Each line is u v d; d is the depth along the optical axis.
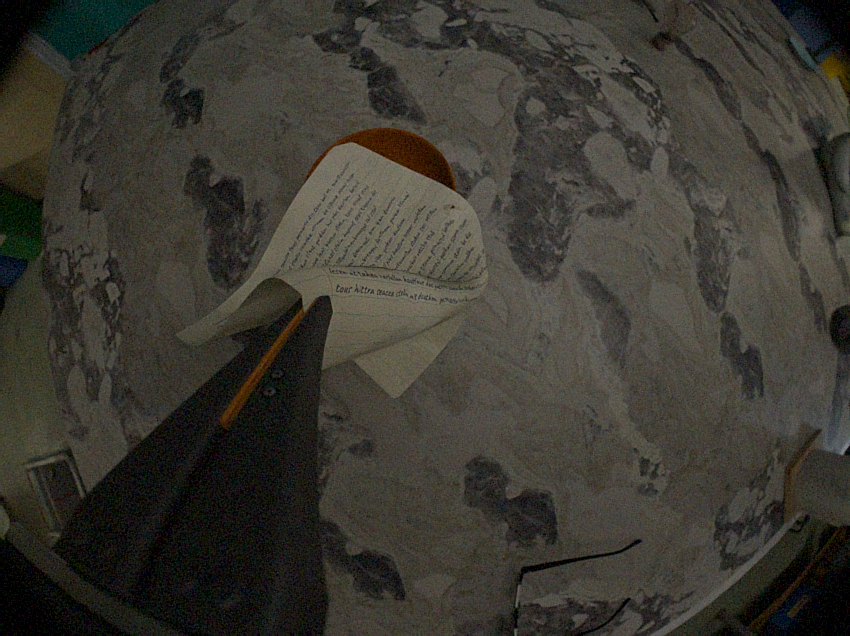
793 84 0.337
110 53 0.338
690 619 0.943
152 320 0.296
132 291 0.298
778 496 0.274
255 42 0.326
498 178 0.307
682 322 0.295
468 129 0.311
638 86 0.320
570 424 0.288
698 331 0.295
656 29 0.332
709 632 0.922
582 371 0.292
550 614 0.269
